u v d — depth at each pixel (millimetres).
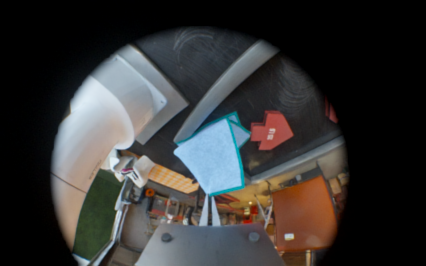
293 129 143
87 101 54
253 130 160
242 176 138
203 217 100
